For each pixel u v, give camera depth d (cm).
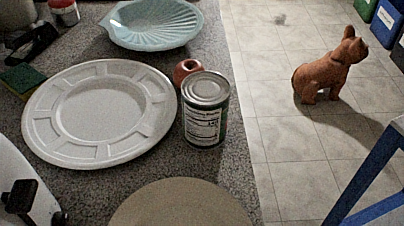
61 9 74.8
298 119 181.6
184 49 73.0
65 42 74.2
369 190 152.0
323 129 176.9
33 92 61.7
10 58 68.3
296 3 268.5
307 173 157.9
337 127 177.9
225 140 55.6
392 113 185.5
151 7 81.4
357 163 162.1
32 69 64.1
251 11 259.2
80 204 47.4
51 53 71.4
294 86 191.6
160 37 73.2
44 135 54.0
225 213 45.4
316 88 180.8
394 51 214.7
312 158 163.9
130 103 60.2
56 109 58.2
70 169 51.4
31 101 58.6
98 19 80.9
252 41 231.5
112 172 51.1
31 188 30.9
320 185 153.5
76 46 73.3
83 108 59.2
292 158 163.7
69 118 57.6
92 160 50.3
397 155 165.7
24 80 61.9
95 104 59.9
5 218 30.9
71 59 70.1
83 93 61.9
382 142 81.5
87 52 71.8
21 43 66.9
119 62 66.6
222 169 51.7
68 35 76.1
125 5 79.7
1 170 31.2
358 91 197.6
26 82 61.5
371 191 151.6
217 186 47.6
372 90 198.3
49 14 82.3
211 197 46.9
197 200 46.9
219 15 82.8
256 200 48.1
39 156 50.7
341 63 175.6
